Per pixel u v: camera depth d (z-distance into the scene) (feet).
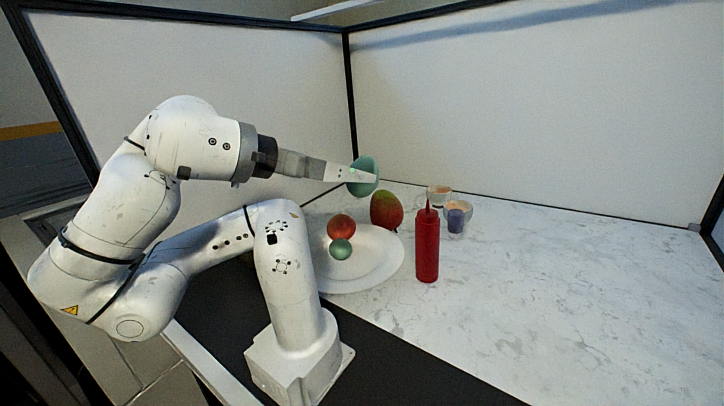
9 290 3.088
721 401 1.298
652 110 2.400
